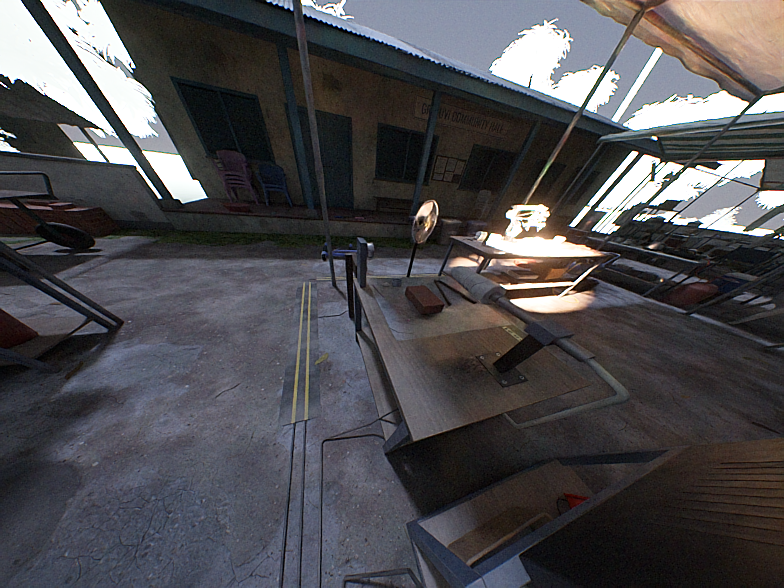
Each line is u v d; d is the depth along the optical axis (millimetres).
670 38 1370
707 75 1613
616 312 2440
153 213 3052
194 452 840
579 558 267
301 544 659
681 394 1412
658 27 1280
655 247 2855
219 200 4208
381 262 3049
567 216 7314
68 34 6242
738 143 2813
